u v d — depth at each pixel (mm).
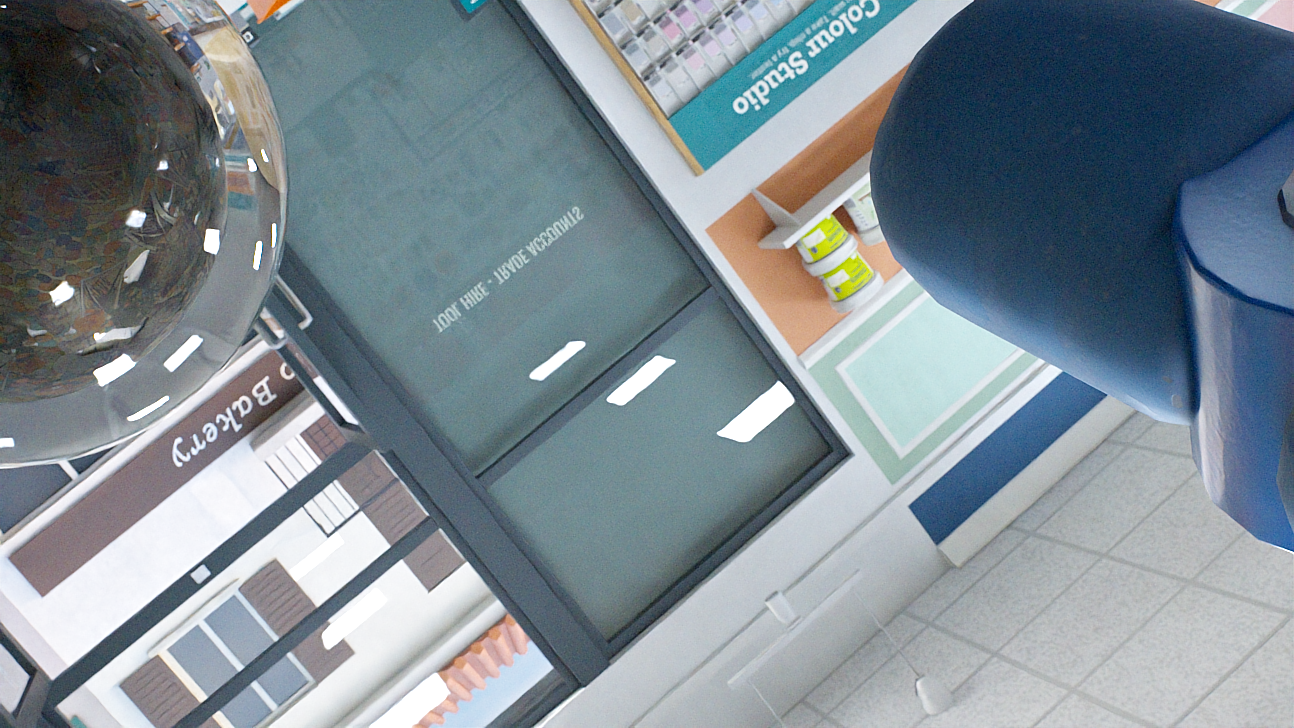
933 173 92
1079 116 86
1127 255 84
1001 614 7172
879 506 7733
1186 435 7447
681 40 7338
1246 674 5763
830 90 7548
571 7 7213
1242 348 78
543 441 7374
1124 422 7938
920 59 96
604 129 7357
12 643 6794
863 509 7714
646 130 7344
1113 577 6841
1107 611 6657
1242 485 85
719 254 7463
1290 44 85
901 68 7628
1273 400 79
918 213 94
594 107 7340
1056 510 7634
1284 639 5790
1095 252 85
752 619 7609
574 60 7243
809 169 7545
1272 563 6212
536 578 7342
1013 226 89
